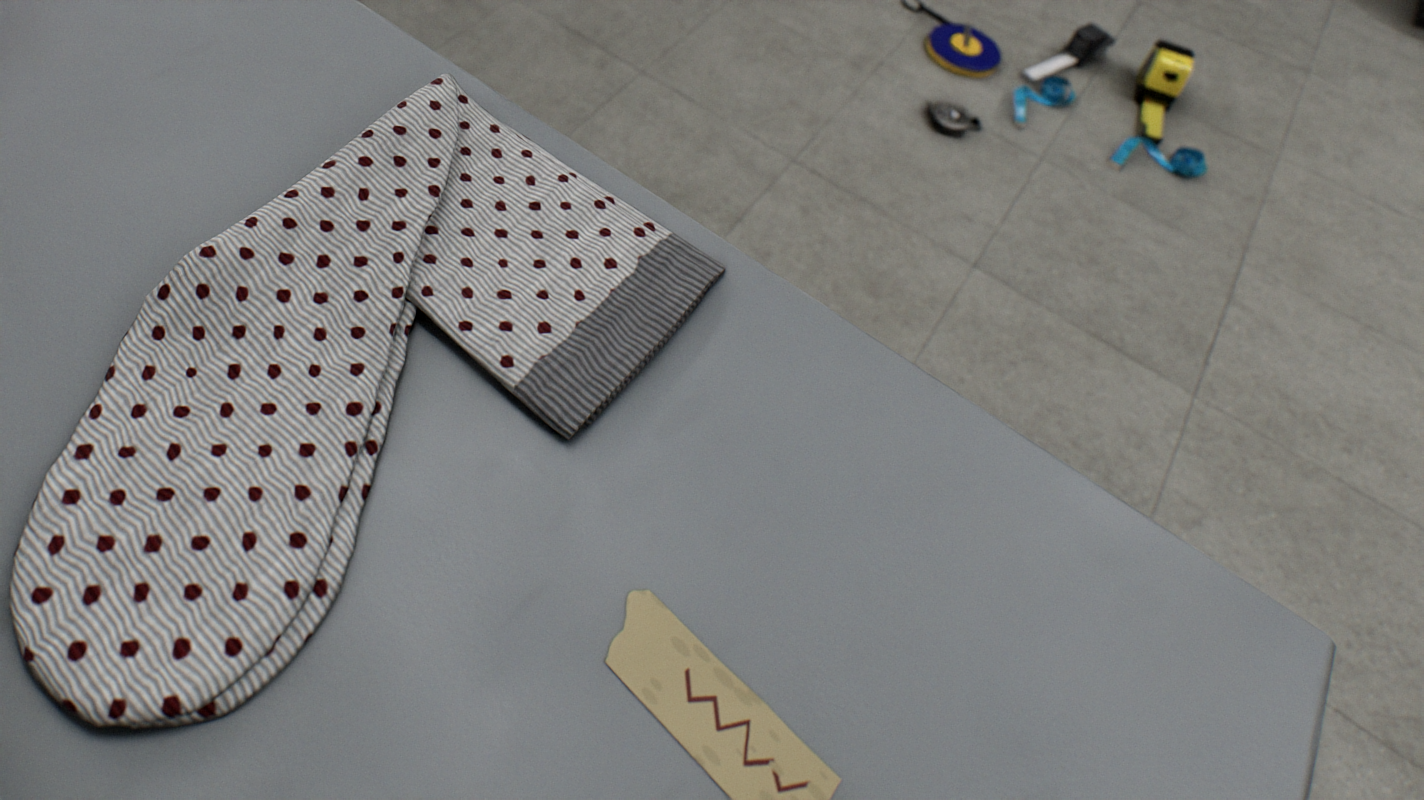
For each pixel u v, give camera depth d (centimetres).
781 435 30.6
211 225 35.5
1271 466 128.1
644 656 25.6
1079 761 24.4
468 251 34.3
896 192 161.0
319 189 34.7
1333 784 101.6
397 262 33.1
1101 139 173.5
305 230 33.7
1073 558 28.2
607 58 182.4
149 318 31.2
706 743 24.2
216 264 32.1
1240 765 24.6
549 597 26.6
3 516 27.4
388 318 31.8
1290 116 181.2
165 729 23.9
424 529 27.8
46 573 25.8
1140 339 141.9
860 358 32.8
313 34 43.9
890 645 26.2
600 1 195.5
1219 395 135.6
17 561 26.1
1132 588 27.7
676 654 25.7
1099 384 135.9
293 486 27.9
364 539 27.5
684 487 29.1
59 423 29.5
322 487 27.9
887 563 27.8
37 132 38.4
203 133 38.9
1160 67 176.3
